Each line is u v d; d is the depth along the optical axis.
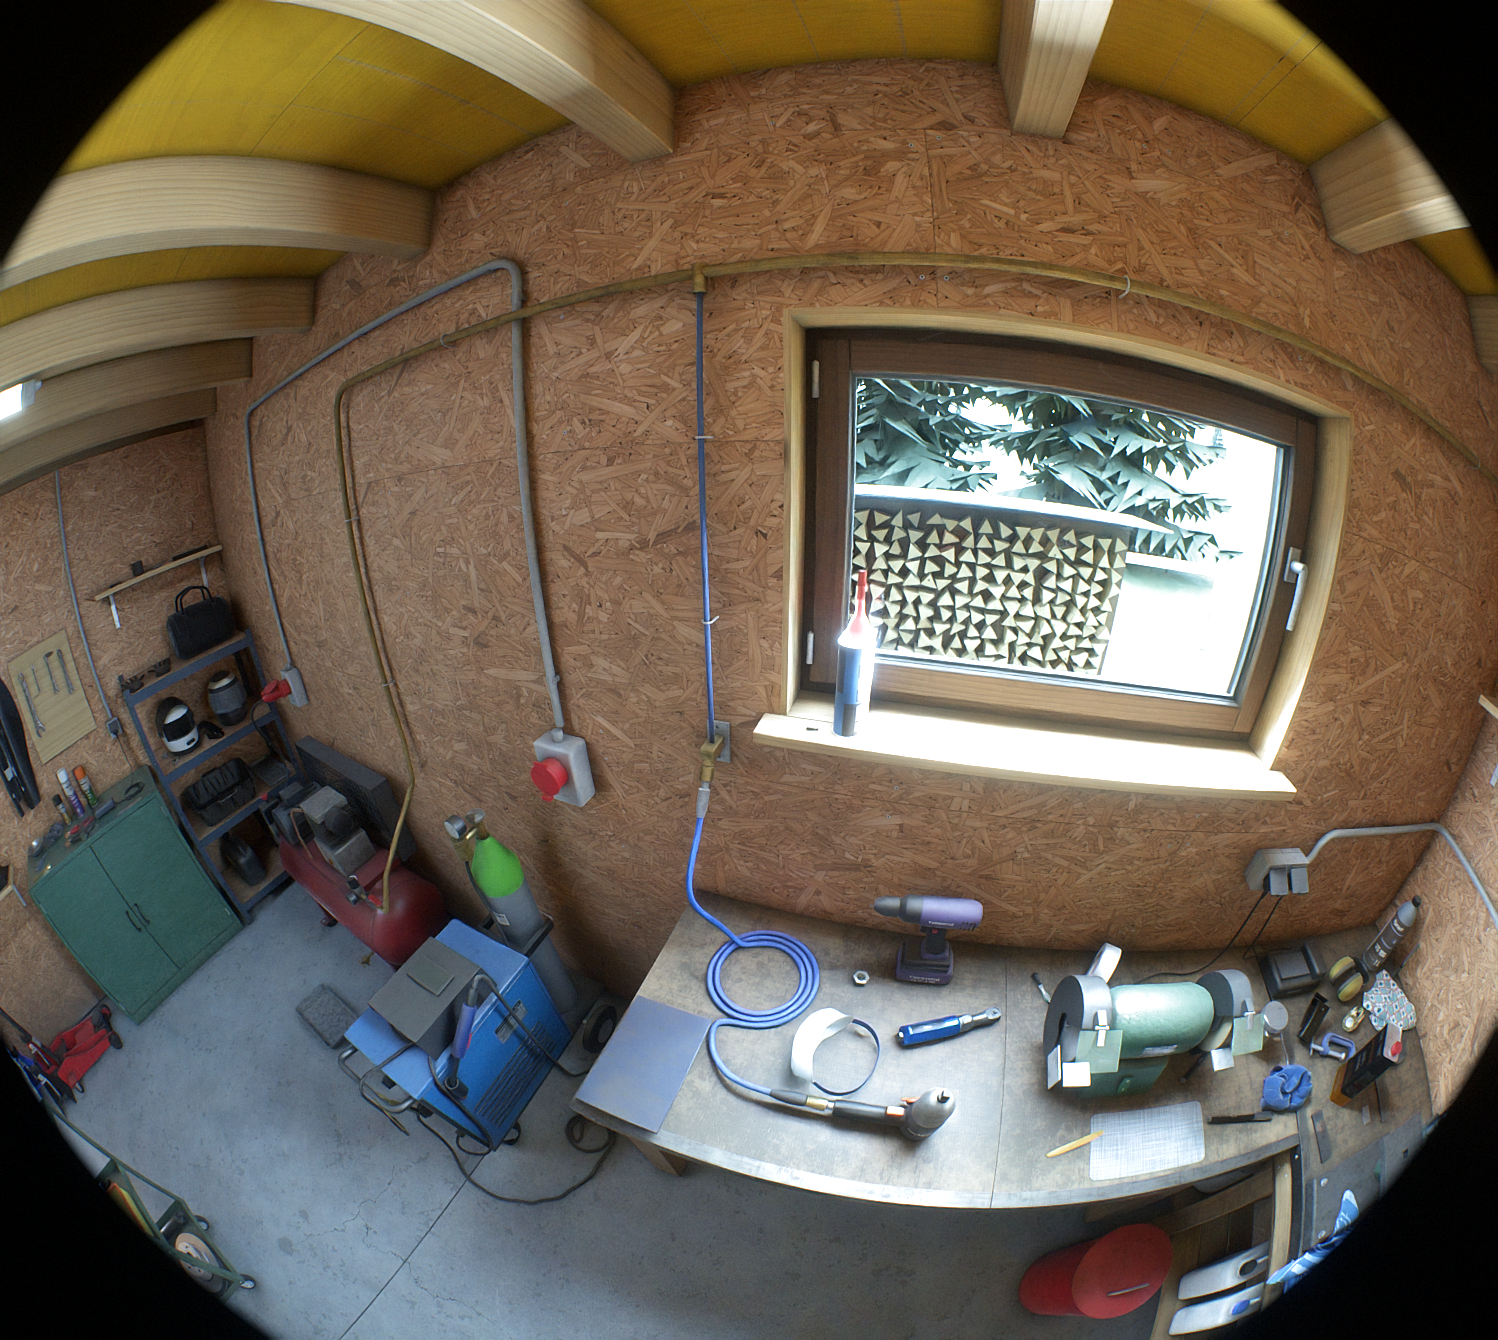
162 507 1.278
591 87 0.363
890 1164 0.533
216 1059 0.794
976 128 0.427
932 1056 0.728
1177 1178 0.308
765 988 0.910
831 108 0.475
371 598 1.217
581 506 0.880
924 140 0.464
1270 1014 0.466
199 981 1.083
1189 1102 0.448
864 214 0.549
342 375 0.967
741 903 1.133
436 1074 0.766
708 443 0.764
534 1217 0.774
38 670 0.622
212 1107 0.578
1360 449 0.361
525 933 1.258
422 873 1.838
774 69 0.457
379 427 0.981
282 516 1.289
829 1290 0.594
